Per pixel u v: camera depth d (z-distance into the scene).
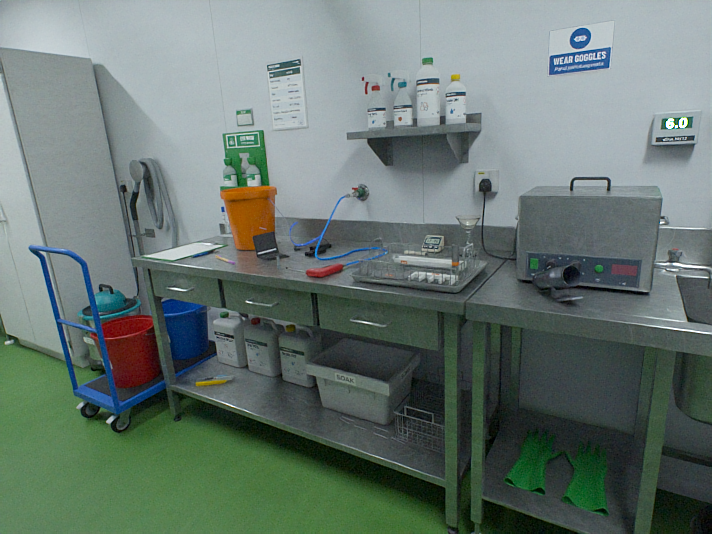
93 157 2.873
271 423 1.901
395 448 1.673
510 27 1.599
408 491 1.754
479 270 1.469
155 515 1.711
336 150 2.104
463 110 1.647
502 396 1.990
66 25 2.914
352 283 1.495
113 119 2.915
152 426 2.277
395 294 1.376
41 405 2.538
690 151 1.427
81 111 2.787
